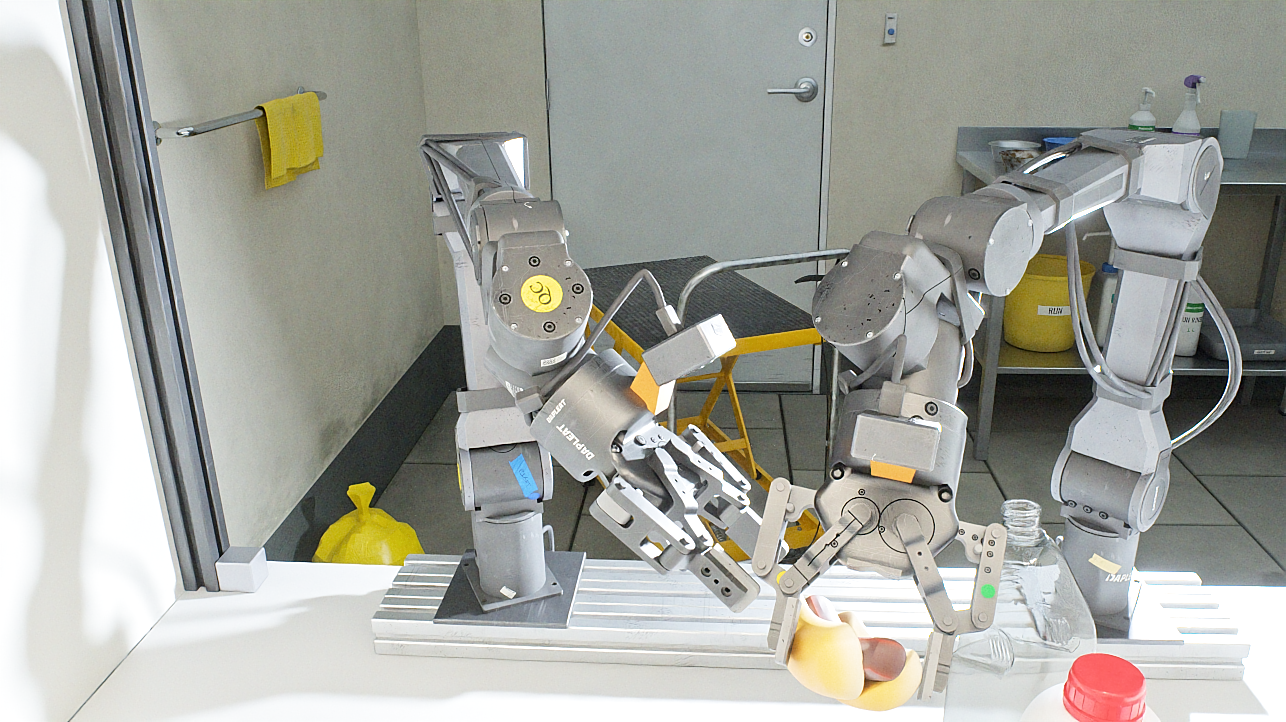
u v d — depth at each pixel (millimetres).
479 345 919
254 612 1015
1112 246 3012
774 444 3165
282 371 2234
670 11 3142
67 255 856
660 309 585
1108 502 863
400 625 932
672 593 970
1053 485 899
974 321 614
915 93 3163
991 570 552
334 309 2536
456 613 931
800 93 3142
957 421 574
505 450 915
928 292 571
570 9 3162
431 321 3400
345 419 2619
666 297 2496
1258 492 2795
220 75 1933
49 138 829
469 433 909
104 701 885
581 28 3181
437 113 3298
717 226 3375
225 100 1955
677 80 3216
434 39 3214
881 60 3135
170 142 1758
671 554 558
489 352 618
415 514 2776
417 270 3235
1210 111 3111
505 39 3198
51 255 835
